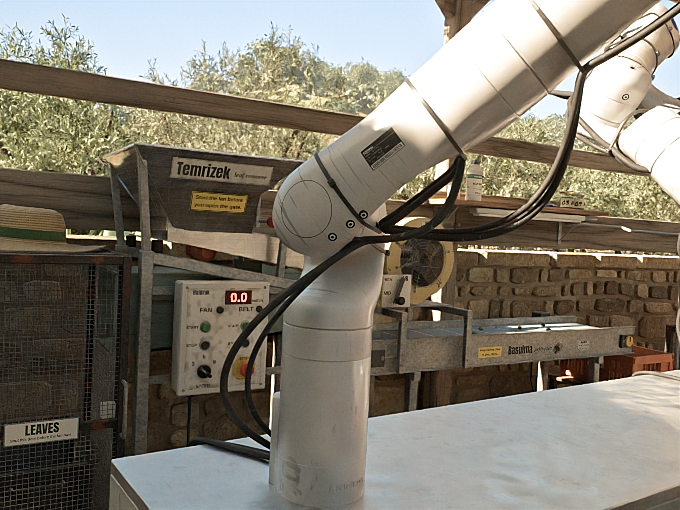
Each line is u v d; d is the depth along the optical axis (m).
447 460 0.753
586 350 2.751
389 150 0.556
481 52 0.519
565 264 3.462
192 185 1.809
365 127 0.571
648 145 0.736
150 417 2.384
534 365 3.408
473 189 2.739
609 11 0.493
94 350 2.083
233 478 0.669
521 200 3.047
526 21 0.504
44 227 1.691
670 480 0.728
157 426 2.422
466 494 0.658
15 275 1.987
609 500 0.662
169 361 2.410
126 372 1.657
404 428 0.867
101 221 2.109
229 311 1.816
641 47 0.890
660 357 2.949
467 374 3.194
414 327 2.667
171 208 1.816
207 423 2.508
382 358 2.194
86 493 1.637
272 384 2.375
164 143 11.675
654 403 1.075
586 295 3.611
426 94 0.541
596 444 0.842
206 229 1.898
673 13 0.488
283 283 1.973
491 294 3.215
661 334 3.947
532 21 0.502
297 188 0.594
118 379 1.652
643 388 1.182
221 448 0.756
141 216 1.738
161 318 1.850
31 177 1.997
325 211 0.581
